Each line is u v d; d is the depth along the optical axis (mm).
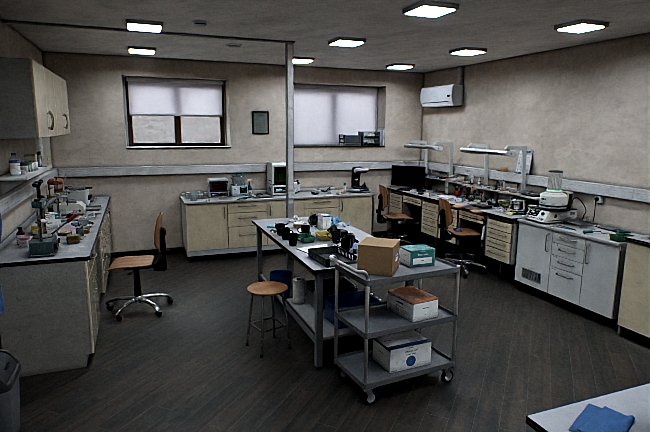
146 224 6818
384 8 3693
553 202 5197
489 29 4443
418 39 4982
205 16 4020
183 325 4467
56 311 3544
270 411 3134
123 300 5089
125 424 2984
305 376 3577
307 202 6966
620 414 1652
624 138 4806
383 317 3401
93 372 3606
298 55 6186
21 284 3431
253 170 7188
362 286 5606
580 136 5279
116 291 5361
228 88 6955
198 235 6475
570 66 5348
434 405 3219
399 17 3991
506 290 5514
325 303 4052
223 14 3942
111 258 6680
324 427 2973
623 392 1805
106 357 3840
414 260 3389
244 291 5400
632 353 3992
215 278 5849
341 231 4452
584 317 4745
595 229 4885
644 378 3593
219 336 4242
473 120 6928
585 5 3547
